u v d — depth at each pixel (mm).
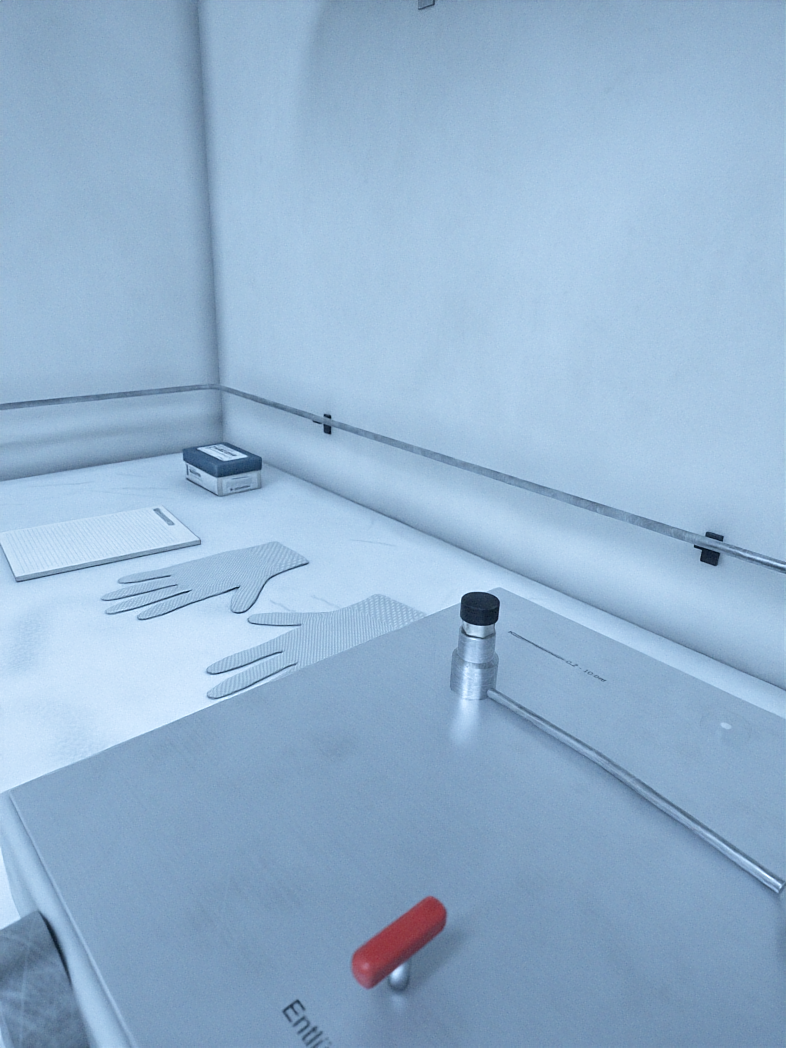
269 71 979
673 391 639
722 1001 250
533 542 805
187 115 1114
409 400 911
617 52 609
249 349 1186
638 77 601
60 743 520
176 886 287
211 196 1169
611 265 657
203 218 1180
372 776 351
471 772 356
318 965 257
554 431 748
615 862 306
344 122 888
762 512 603
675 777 358
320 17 879
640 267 637
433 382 870
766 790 351
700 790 349
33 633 665
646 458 674
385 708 404
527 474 789
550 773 357
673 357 632
